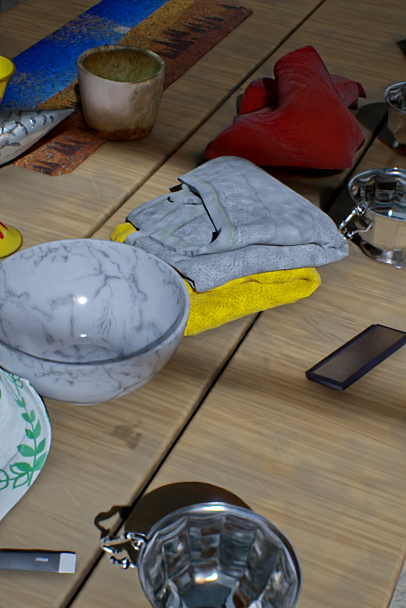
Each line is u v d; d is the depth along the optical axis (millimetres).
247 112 950
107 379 565
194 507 497
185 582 506
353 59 1089
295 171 881
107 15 1131
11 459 580
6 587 513
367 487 586
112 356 658
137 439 604
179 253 685
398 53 1111
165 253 690
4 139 816
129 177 852
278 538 488
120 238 761
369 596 525
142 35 1092
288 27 1149
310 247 705
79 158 866
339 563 540
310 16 1184
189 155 890
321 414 633
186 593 504
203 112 960
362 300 734
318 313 718
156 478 581
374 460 604
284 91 864
